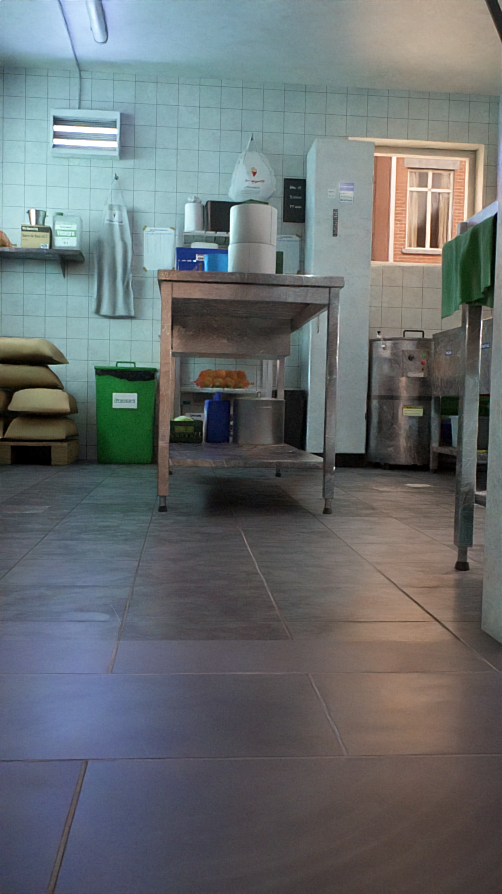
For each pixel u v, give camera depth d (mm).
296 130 5863
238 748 974
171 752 958
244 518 2969
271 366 5535
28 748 959
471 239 1783
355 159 5500
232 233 3351
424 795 866
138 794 853
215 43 5227
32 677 1206
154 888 688
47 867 715
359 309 5556
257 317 4218
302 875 713
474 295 1796
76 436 5785
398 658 1342
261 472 5061
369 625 1542
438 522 2990
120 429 5495
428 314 6018
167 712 1082
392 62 5447
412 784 891
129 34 5130
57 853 738
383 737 1017
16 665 1258
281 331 4244
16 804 825
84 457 5852
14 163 5703
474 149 6112
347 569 2074
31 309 5765
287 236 5896
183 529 2671
